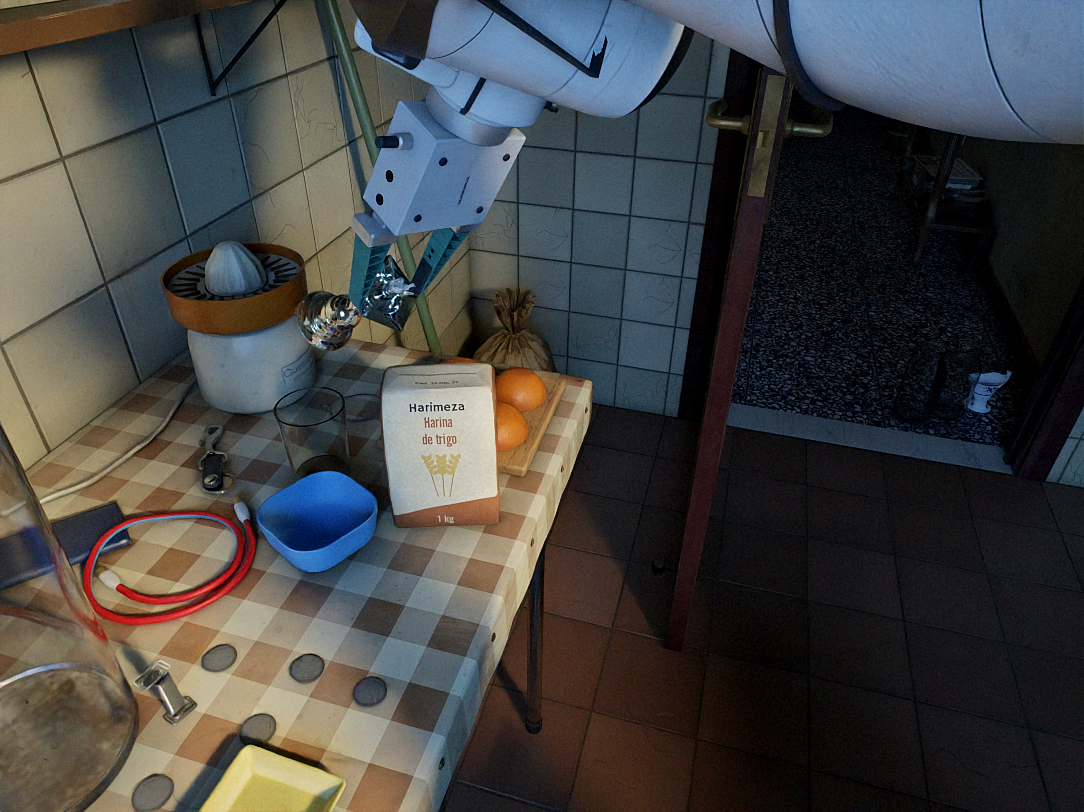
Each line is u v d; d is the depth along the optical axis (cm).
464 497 74.0
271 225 119.9
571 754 136.4
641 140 181.0
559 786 131.5
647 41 36.8
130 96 89.0
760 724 141.7
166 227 98.1
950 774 134.2
